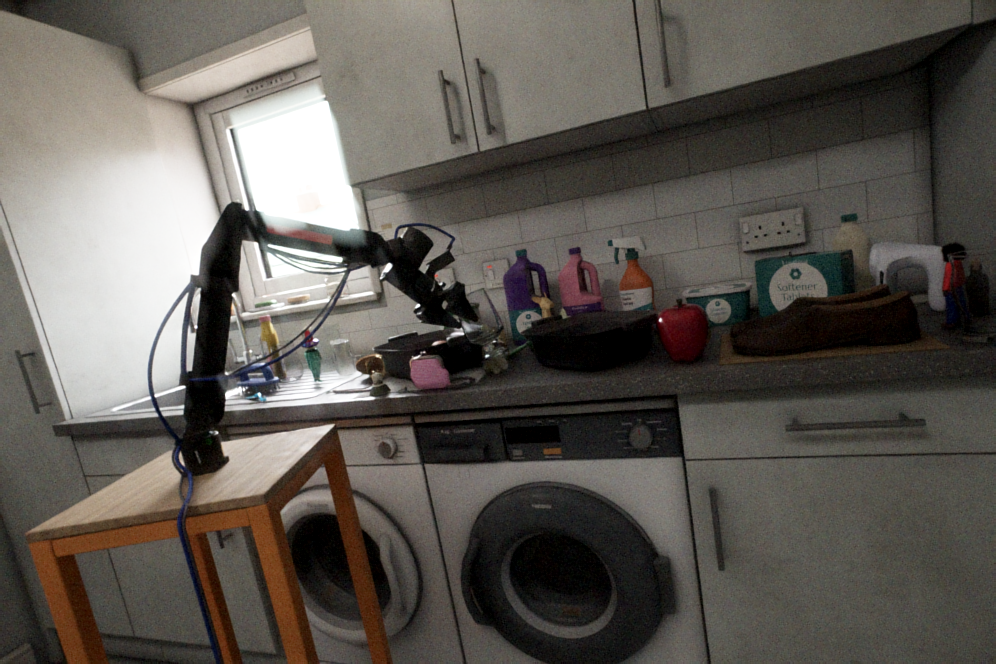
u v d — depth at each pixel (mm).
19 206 1630
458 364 1326
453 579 1344
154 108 2065
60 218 1726
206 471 906
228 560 1567
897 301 909
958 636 957
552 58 1213
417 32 1303
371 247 1019
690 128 1437
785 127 1364
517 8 1215
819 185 1366
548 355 1181
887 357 867
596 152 1531
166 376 1994
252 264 2295
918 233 1319
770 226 1400
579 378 1080
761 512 1025
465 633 1368
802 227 1376
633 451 1112
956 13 971
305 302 2035
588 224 1581
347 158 1439
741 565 1060
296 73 2028
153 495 845
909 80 1264
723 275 1487
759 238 1415
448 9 1267
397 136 1378
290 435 1055
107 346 1813
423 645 1424
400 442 1304
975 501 903
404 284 1054
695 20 1104
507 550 1224
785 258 1227
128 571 1738
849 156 1333
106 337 1813
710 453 1034
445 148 1342
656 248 1532
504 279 1532
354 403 1243
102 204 1849
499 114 1279
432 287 1075
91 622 832
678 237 1506
